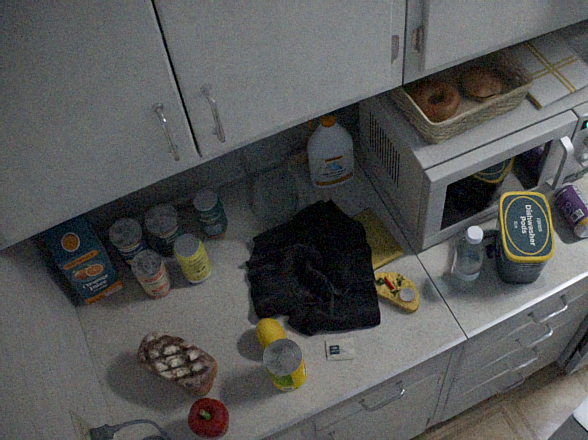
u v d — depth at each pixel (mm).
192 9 848
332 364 1410
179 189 1587
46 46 772
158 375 1304
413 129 1383
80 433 1042
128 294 1480
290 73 1034
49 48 777
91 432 1095
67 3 743
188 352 1311
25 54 764
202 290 1491
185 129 1014
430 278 1527
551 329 1770
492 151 1361
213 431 1243
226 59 947
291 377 1312
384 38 1074
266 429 1331
